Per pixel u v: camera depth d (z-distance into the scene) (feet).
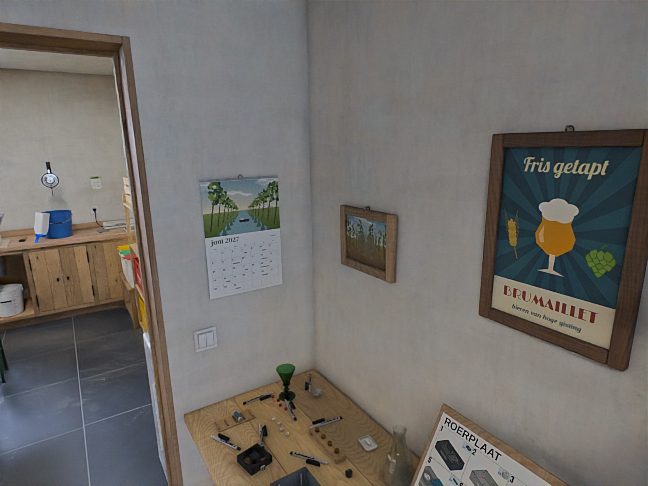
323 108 4.930
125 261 13.628
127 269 13.689
